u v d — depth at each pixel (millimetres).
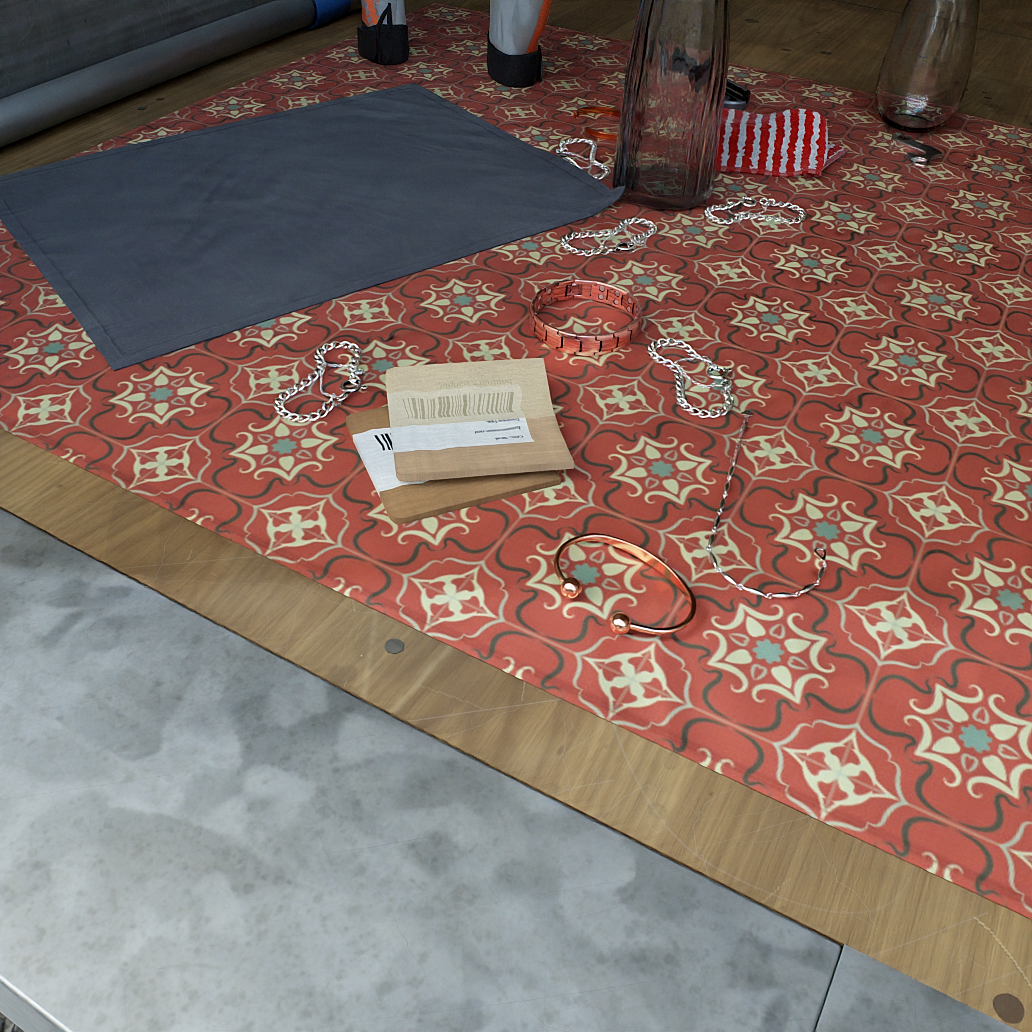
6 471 508
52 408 546
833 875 356
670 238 722
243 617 439
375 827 365
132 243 689
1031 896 349
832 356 611
